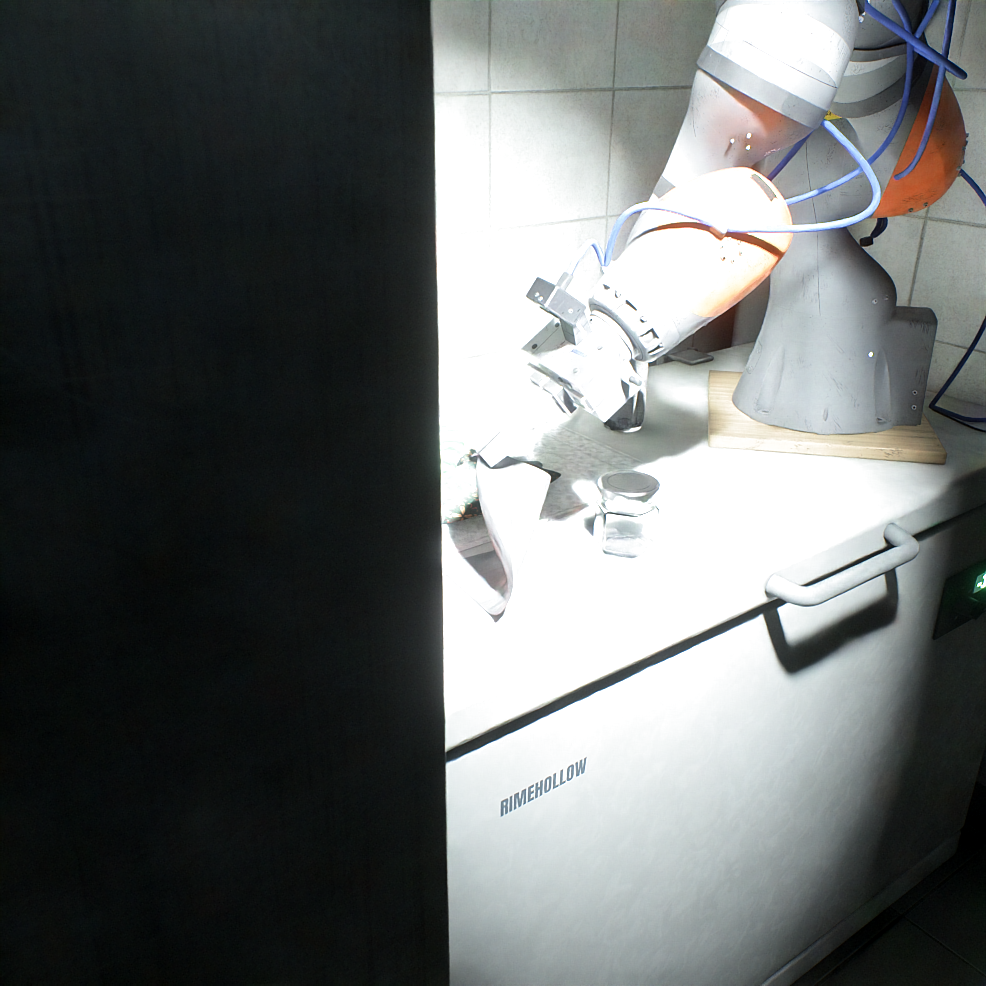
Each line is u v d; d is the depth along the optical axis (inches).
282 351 13.44
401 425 15.07
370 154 13.22
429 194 13.97
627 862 44.09
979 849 73.03
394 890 18.76
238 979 17.09
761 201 36.88
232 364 13.07
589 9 59.81
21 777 13.33
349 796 17.17
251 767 15.64
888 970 63.47
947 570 53.46
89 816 14.18
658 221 37.80
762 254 37.29
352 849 17.68
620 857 43.59
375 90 12.95
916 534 50.57
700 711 43.40
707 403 60.48
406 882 18.89
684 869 47.46
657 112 65.83
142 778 14.49
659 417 58.16
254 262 12.76
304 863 17.08
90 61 10.87
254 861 16.37
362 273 13.76
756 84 36.34
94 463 12.43
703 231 36.72
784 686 47.16
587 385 36.59
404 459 15.33
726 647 42.86
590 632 36.86
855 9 36.71
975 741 64.95
